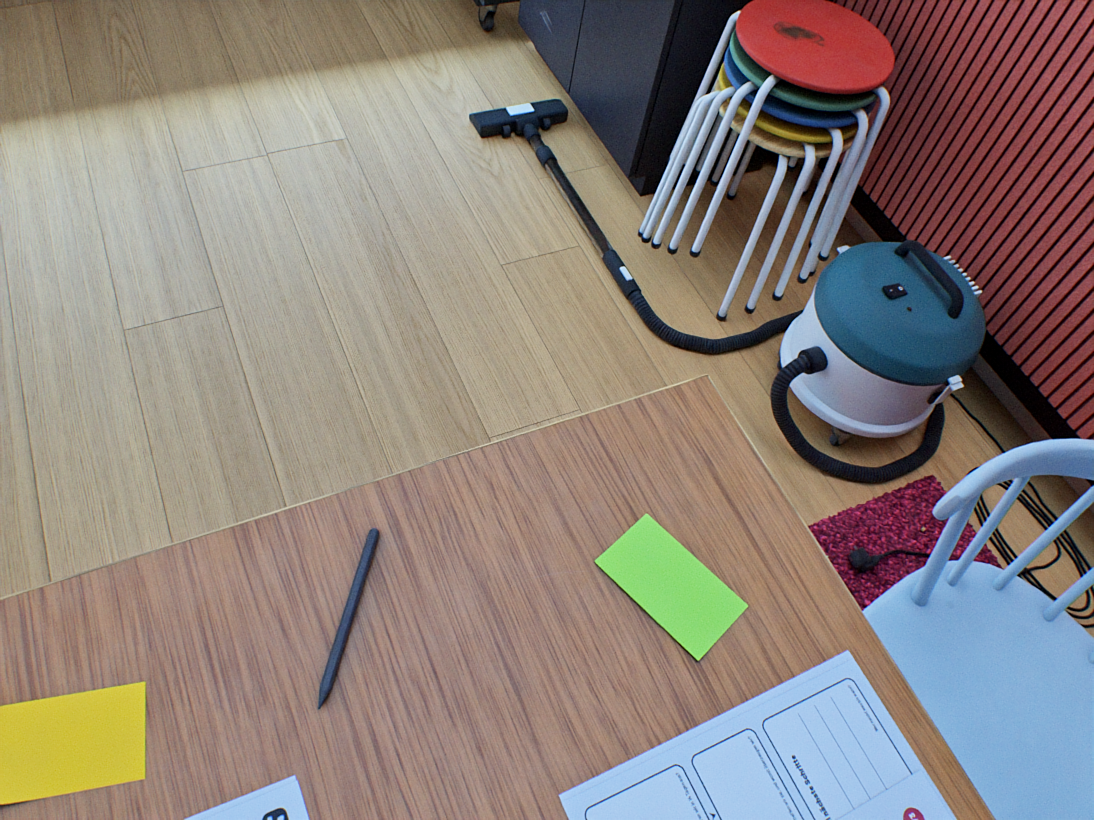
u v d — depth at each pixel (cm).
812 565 81.3
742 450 87.9
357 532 77.7
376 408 174.1
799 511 172.2
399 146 220.2
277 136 217.0
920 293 159.3
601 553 79.4
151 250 190.7
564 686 72.0
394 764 66.9
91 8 239.0
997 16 156.5
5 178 198.0
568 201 212.4
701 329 196.8
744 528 82.7
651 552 80.1
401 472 81.8
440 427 173.3
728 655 75.3
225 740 66.4
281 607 72.9
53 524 151.8
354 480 164.2
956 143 172.8
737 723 71.8
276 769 65.6
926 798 69.9
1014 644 110.6
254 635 71.3
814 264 207.7
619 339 192.1
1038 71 151.9
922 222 187.0
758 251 213.9
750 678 74.3
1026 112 156.5
